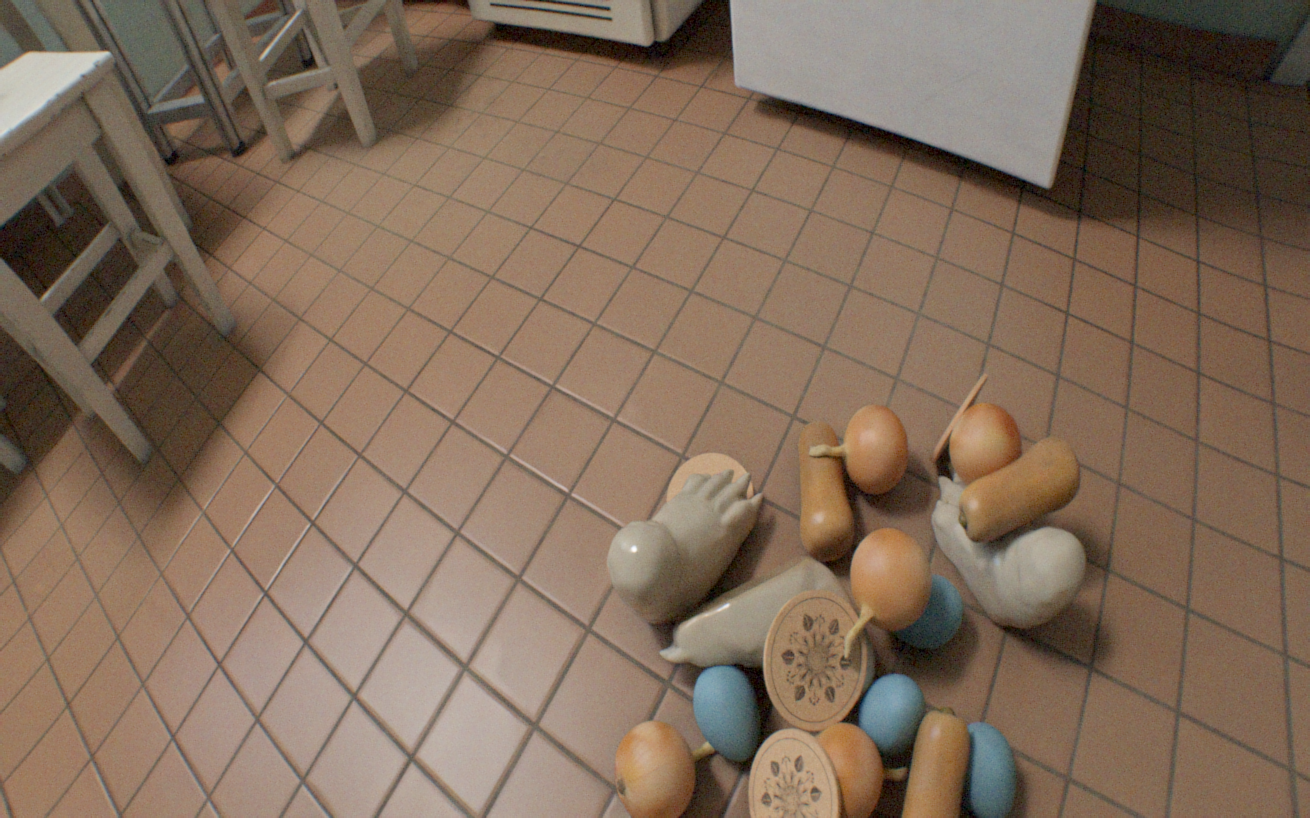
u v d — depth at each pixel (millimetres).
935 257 891
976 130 887
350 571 770
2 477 983
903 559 550
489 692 668
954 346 806
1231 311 755
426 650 703
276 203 1264
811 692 551
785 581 582
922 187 972
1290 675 520
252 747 660
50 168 725
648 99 1206
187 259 951
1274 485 619
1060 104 782
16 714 717
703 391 831
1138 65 1090
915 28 853
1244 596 565
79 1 1217
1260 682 522
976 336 808
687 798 545
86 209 1518
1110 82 1069
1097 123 1007
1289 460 631
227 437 928
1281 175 876
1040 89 789
